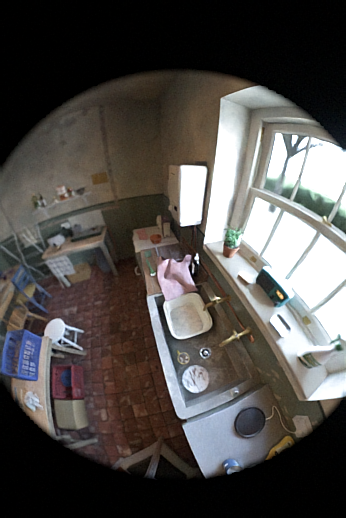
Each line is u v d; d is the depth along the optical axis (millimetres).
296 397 349
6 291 1104
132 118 1043
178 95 584
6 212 1069
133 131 1187
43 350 731
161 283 1070
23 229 1367
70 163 1183
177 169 666
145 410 1000
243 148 570
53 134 769
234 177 708
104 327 1655
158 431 843
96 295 2026
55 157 1020
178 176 687
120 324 1708
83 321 1688
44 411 396
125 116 994
